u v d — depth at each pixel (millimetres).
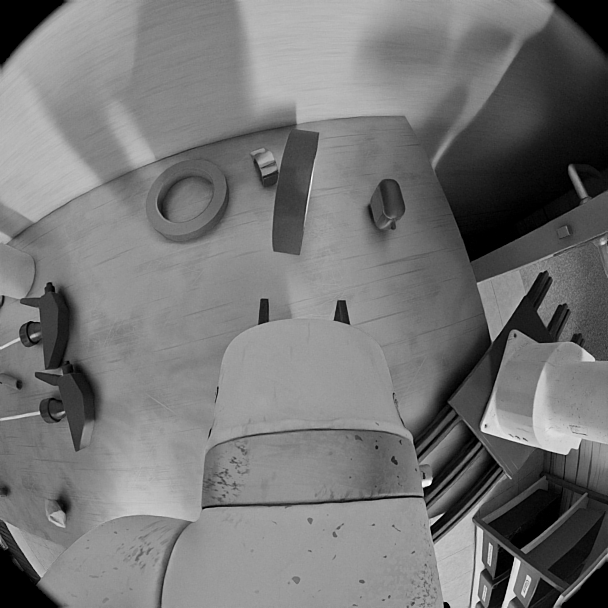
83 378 290
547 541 662
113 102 206
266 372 103
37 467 263
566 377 206
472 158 537
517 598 603
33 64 90
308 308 323
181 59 193
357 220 339
